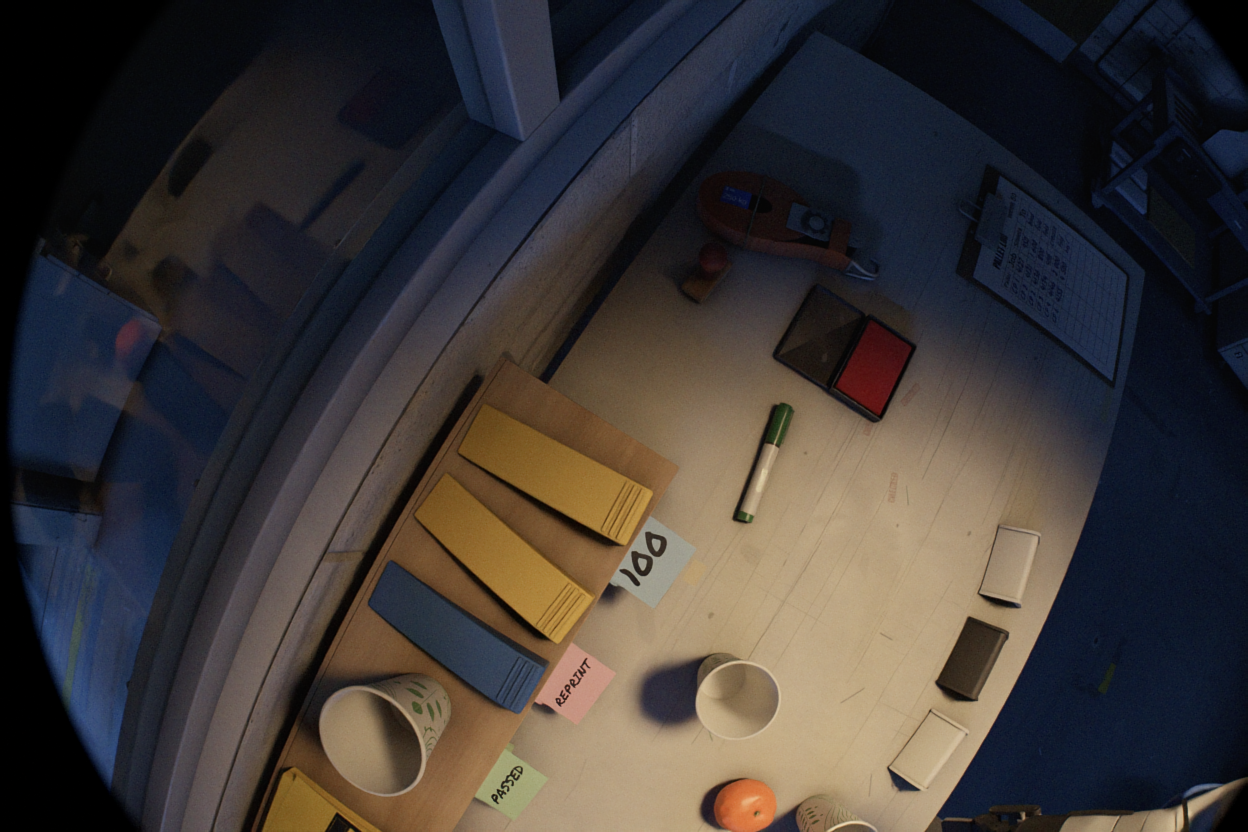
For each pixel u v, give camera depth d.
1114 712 1.511
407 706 0.332
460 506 0.442
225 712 0.370
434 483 0.451
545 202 0.465
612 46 0.448
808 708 0.624
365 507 0.435
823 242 0.715
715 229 0.696
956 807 1.432
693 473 0.659
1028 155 1.839
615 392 0.667
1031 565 0.649
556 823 0.580
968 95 1.864
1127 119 1.644
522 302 0.524
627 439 0.468
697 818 0.593
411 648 0.427
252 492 0.365
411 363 0.435
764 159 0.733
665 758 0.604
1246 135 1.044
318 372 0.383
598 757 0.599
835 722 0.623
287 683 0.421
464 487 0.450
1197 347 1.787
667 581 0.563
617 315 0.682
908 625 0.648
